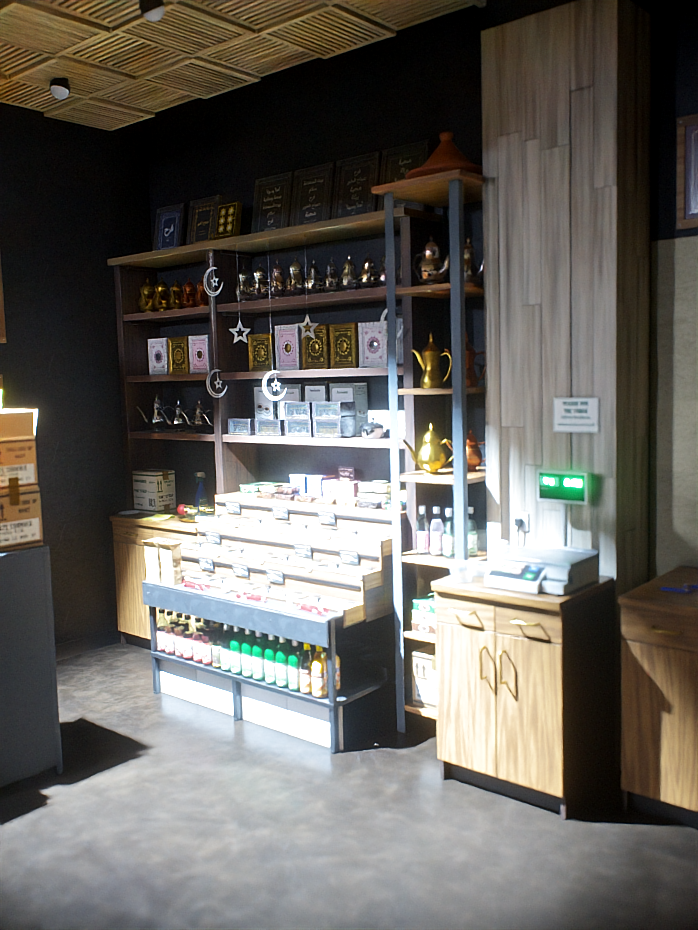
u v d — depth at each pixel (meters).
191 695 4.971
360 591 4.354
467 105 4.507
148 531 5.746
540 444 4.004
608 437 3.797
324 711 4.311
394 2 4.066
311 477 5.223
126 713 4.835
